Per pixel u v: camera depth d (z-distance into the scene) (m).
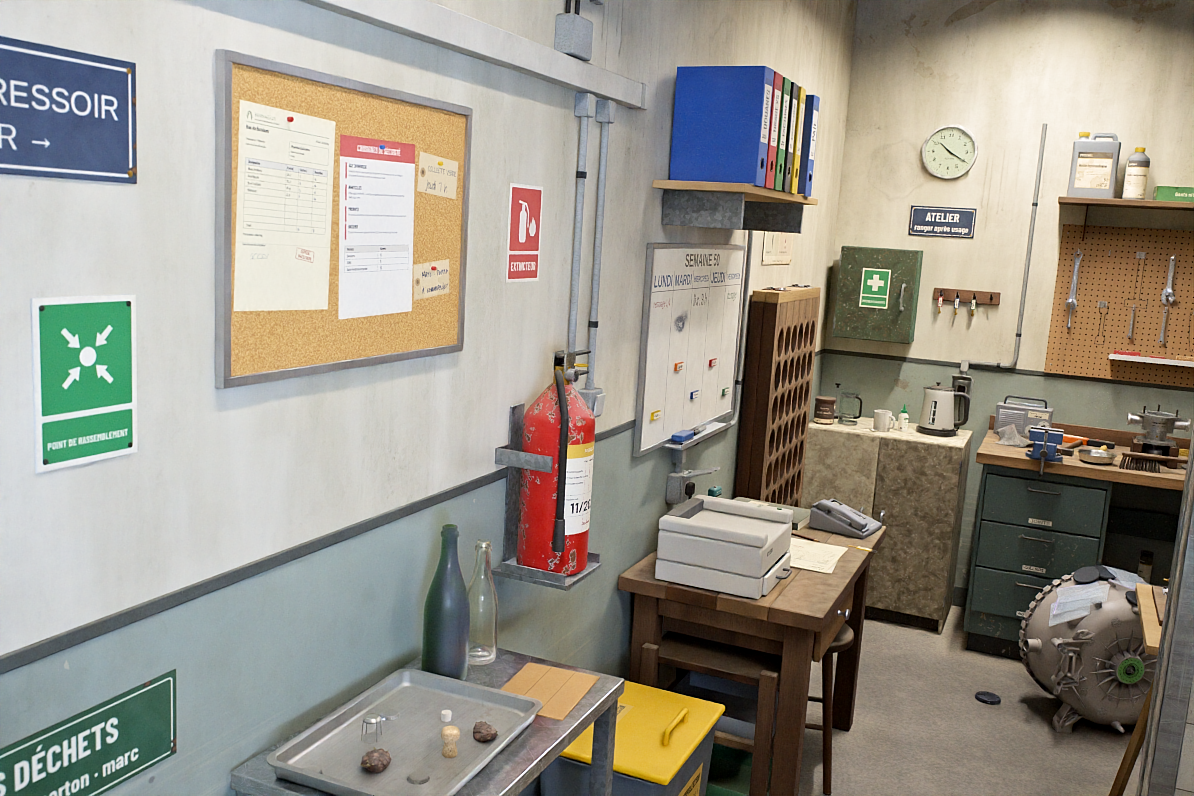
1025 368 4.942
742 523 3.134
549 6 2.286
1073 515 4.343
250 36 1.500
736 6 3.424
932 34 4.927
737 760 3.320
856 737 3.769
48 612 1.308
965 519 5.138
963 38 4.875
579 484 2.292
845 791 3.396
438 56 1.928
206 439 1.517
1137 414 4.773
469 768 1.630
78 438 1.313
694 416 3.492
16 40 1.176
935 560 4.762
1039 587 4.399
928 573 4.782
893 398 5.207
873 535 3.638
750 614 2.910
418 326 1.954
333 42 1.662
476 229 2.123
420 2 1.791
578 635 2.860
